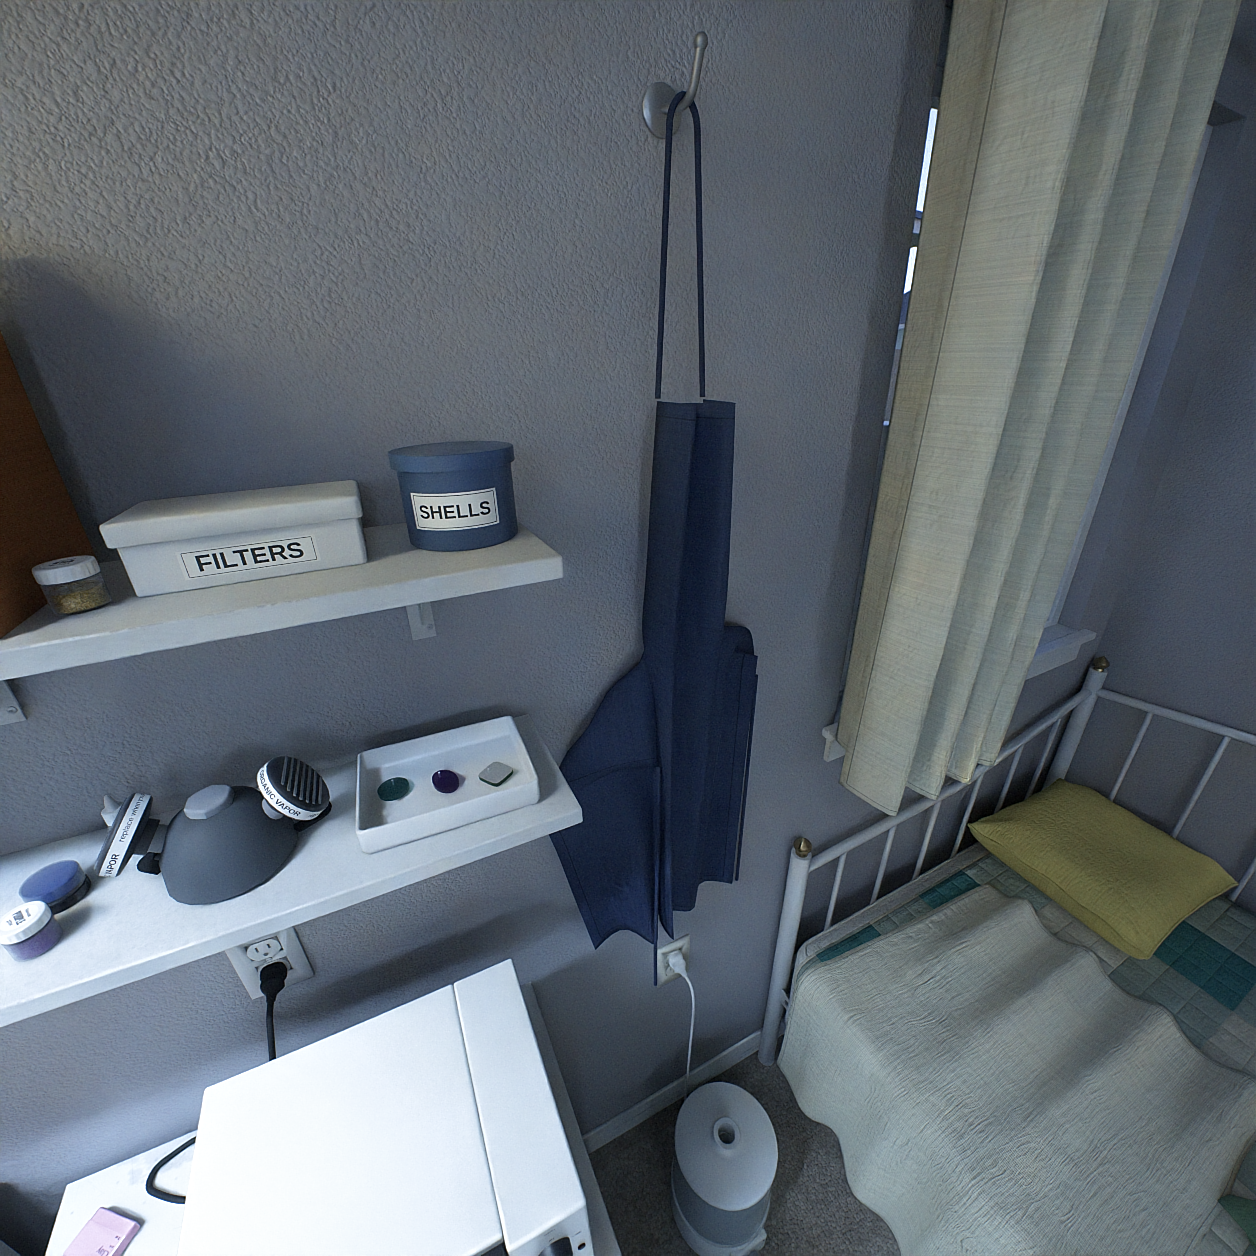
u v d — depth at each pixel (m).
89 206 0.352
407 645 0.567
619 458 0.594
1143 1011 0.906
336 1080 0.555
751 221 0.558
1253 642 1.093
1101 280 0.543
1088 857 1.121
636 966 0.977
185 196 0.371
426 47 0.397
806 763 0.970
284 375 0.437
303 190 0.398
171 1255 0.562
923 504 0.616
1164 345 1.022
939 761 0.764
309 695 0.542
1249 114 0.855
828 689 0.916
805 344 0.643
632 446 0.595
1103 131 0.464
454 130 0.424
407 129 0.411
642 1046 1.098
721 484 0.561
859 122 0.568
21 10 0.306
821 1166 1.134
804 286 0.614
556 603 0.627
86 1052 0.575
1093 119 0.466
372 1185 0.478
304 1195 0.471
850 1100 0.955
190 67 0.348
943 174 0.564
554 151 0.459
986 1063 0.862
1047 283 0.527
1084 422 0.591
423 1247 0.441
